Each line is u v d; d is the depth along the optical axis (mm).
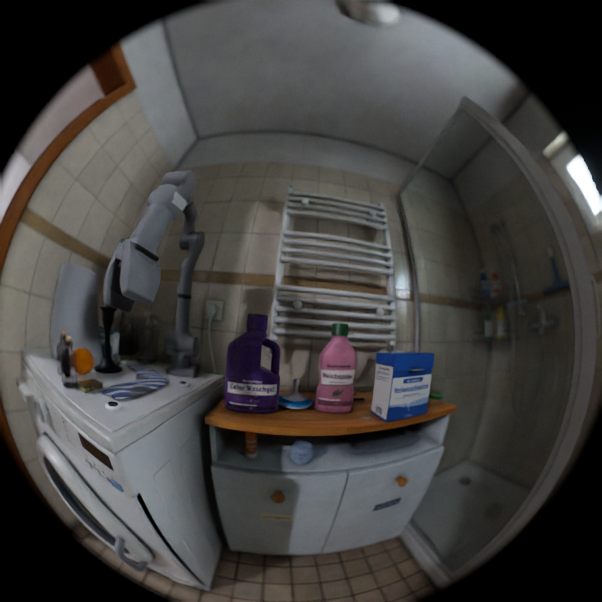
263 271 771
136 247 228
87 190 305
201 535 190
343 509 319
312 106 730
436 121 564
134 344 672
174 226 786
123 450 124
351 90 555
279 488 331
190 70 307
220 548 233
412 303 792
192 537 151
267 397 442
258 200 836
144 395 277
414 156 967
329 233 823
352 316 668
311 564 203
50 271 233
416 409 394
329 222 834
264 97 656
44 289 213
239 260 773
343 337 514
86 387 170
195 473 307
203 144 929
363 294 684
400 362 408
